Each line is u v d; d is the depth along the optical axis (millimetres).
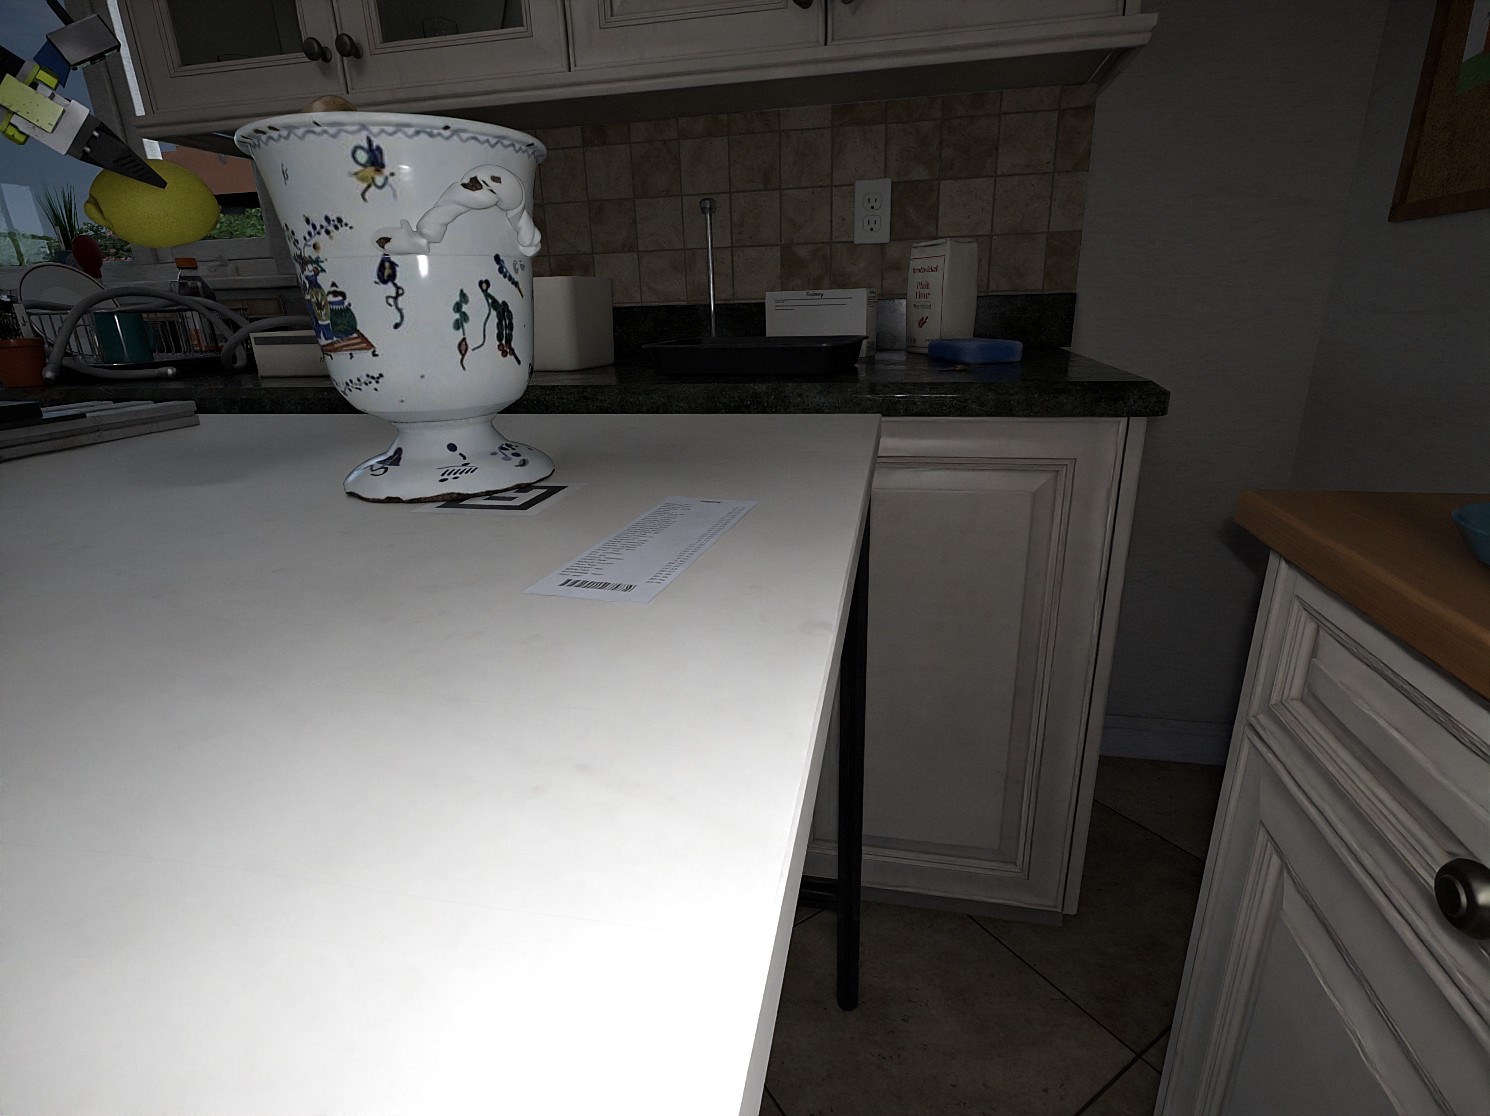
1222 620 1572
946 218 1429
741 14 1099
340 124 436
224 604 353
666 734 235
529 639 305
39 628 332
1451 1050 386
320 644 307
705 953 156
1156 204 1360
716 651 290
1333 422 1316
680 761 221
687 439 741
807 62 1094
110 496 576
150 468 680
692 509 487
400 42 1218
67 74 600
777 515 470
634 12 1139
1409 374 1121
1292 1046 531
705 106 1390
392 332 492
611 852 185
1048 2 1023
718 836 190
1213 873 672
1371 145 1238
